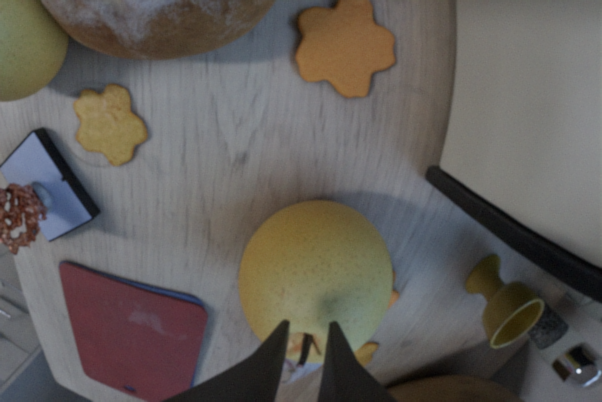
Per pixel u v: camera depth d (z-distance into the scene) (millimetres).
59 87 197
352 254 87
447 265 107
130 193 195
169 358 218
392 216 124
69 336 290
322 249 94
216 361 206
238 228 168
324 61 121
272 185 153
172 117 168
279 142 146
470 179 73
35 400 713
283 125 143
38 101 209
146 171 185
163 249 196
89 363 280
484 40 61
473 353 86
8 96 154
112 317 231
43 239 250
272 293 98
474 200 66
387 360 135
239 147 156
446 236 107
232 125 155
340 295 79
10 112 225
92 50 179
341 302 78
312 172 141
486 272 82
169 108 168
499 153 55
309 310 83
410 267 122
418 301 120
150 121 175
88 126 188
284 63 135
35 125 216
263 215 159
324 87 129
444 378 83
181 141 170
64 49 165
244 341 188
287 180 149
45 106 207
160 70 164
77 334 266
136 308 214
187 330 198
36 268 271
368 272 81
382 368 138
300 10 124
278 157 148
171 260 195
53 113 205
